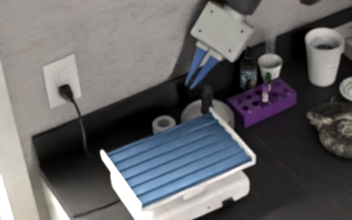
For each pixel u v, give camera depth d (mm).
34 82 1840
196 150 1819
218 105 2069
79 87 1910
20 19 1724
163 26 1944
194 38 2018
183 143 1833
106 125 2011
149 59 1981
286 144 1984
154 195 1728
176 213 1768
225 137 1841
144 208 1708
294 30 2177
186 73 2065
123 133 2045
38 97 1870
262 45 2138
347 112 1985
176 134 1865
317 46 2114
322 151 1959
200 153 1815
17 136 1887
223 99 2121
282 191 1870
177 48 2008
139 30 1913
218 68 2101
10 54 1762
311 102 2093
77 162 1977
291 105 2083
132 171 1784
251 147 1983
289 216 1813
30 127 1908
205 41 1948
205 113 2007
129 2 1851
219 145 1830
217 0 1986
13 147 1899
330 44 2107
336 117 1978
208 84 2116
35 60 1806
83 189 1909
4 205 2075
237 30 1918
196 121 1894
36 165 1985
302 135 2004
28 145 1936
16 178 1959
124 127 2047
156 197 1715
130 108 2021
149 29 1927
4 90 1793
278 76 2178
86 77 1911
